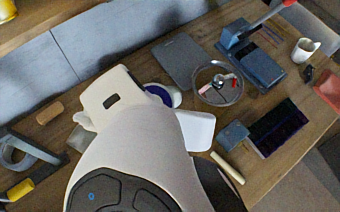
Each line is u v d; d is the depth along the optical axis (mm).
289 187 1501
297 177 1531
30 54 568
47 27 333
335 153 1598
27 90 654
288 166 680
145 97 240
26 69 595
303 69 843
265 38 901
